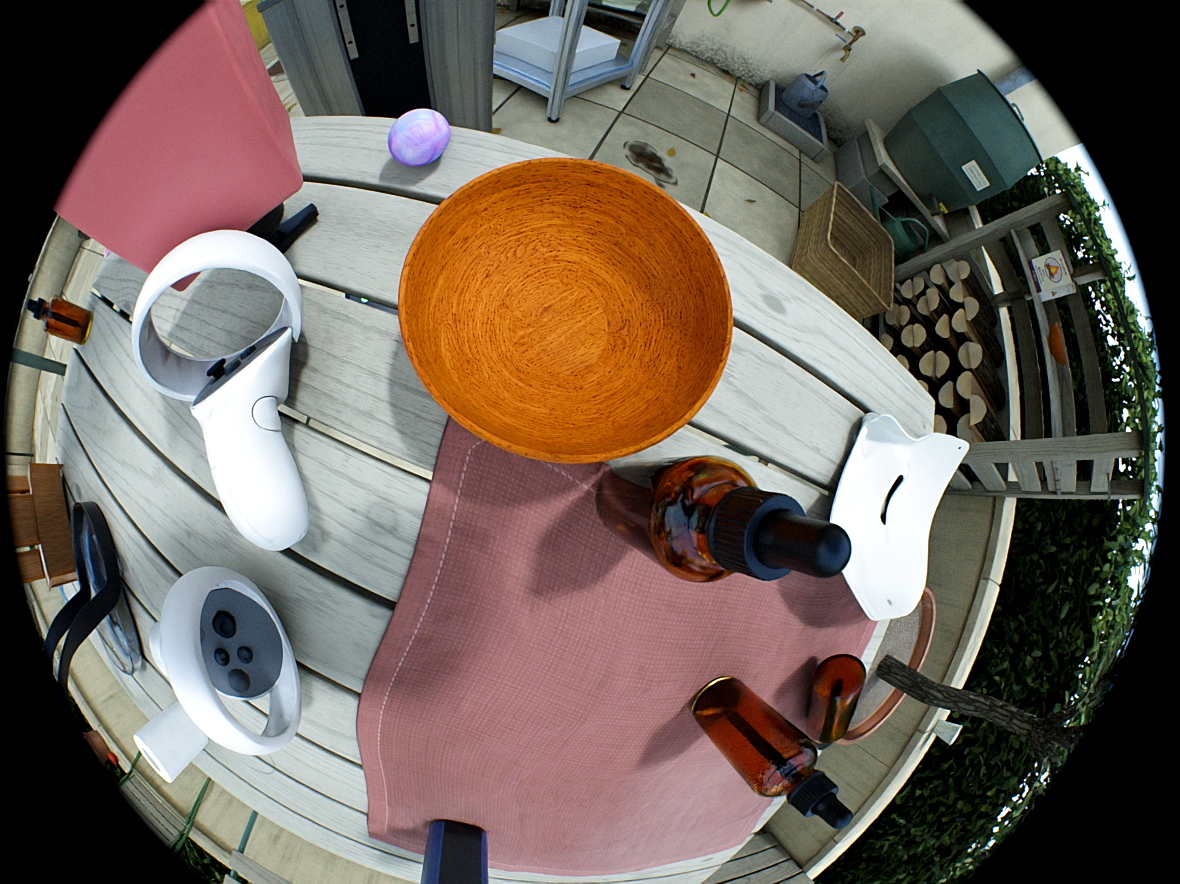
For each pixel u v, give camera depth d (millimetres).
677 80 1057
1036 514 577
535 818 147
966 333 640
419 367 102
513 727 149
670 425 117
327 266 145
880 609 163
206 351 127
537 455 107
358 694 141
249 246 75
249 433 88
